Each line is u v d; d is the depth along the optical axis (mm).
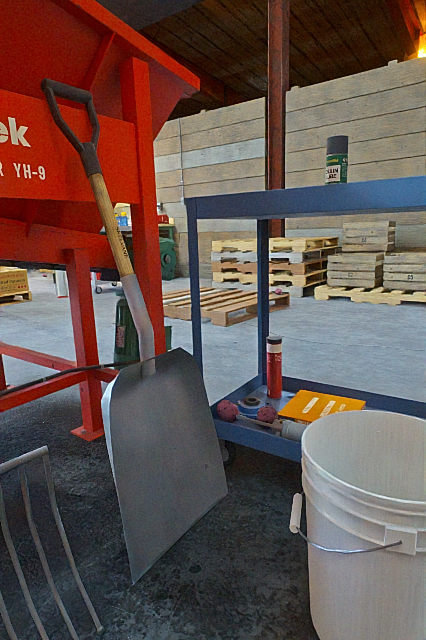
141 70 1138
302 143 5144
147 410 1048
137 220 1219
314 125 5015
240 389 1512
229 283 4938
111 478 1277
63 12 987
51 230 1406
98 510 1133
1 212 1302
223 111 5712
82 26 1032
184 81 1288
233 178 5827
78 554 982
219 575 908
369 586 641
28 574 931
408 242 4649
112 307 4220
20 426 1649
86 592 799
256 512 1103
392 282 3897
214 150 5923
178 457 1091
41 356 1702
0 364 2004
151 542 963
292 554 959
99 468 1334
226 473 1282
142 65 1139
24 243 1333
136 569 908
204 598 854
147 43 1146
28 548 1007
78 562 958
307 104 5016
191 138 6118
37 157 932
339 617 697
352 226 4450
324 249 4773
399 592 624
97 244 1566
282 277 4479
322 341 2711
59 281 4936
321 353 2456
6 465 738
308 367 2219
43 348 2774
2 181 874
